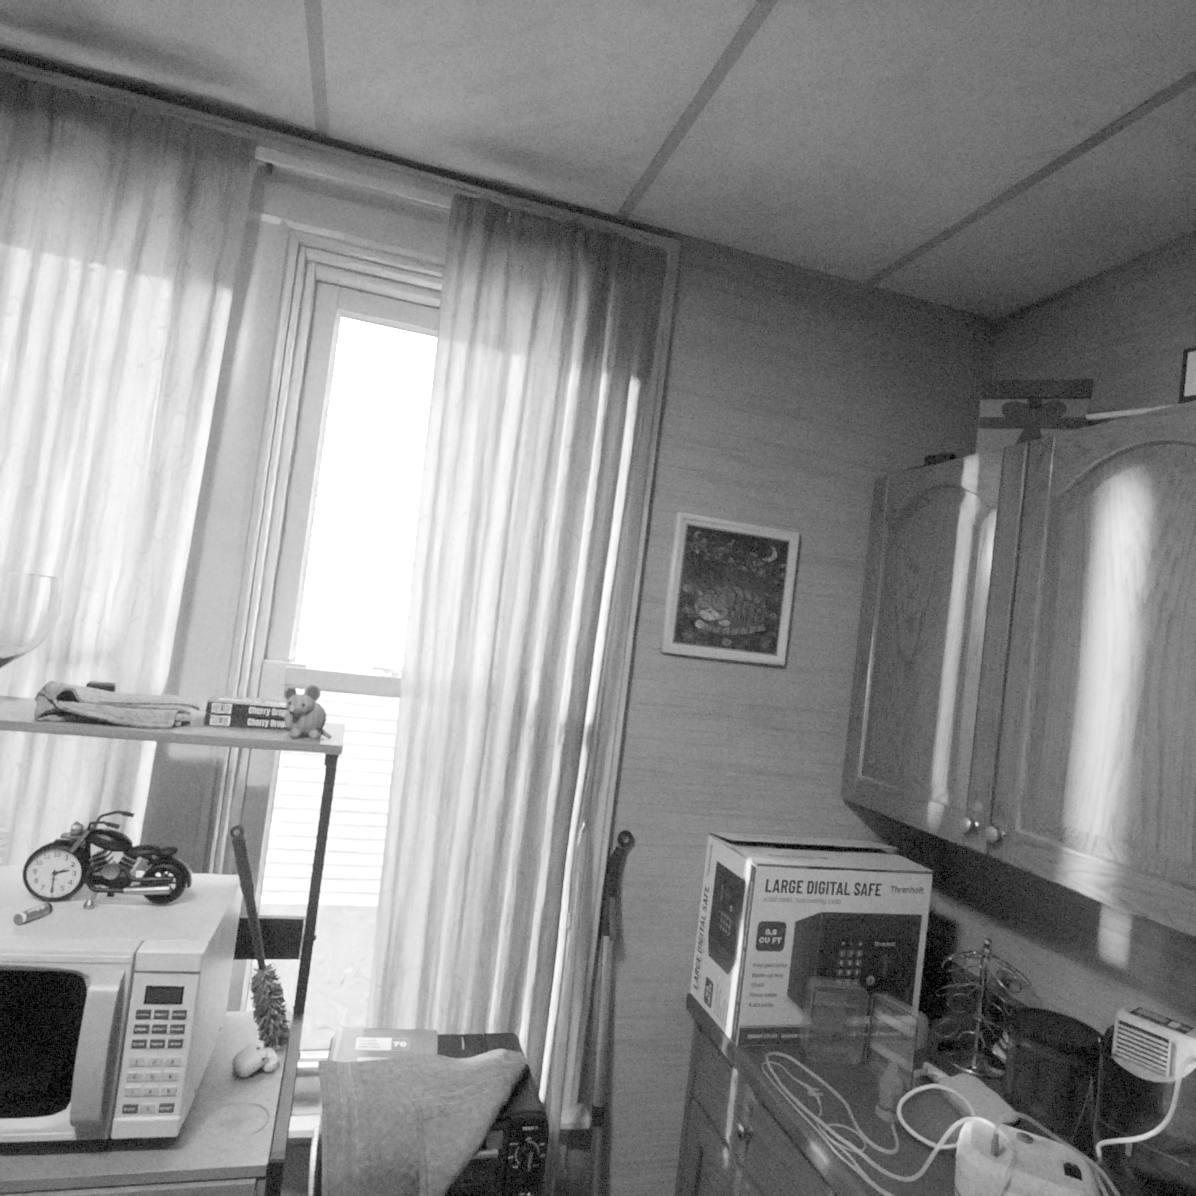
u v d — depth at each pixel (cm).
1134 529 125.5
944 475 169.0
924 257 176.2
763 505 186.4
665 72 128.9
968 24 112.2
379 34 128.1
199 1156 104.7
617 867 173.6
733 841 177.1
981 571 155.9
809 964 162.8
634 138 146.8
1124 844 120.6
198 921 114.2
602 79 132.3
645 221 175.3
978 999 165.1
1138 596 123.5
